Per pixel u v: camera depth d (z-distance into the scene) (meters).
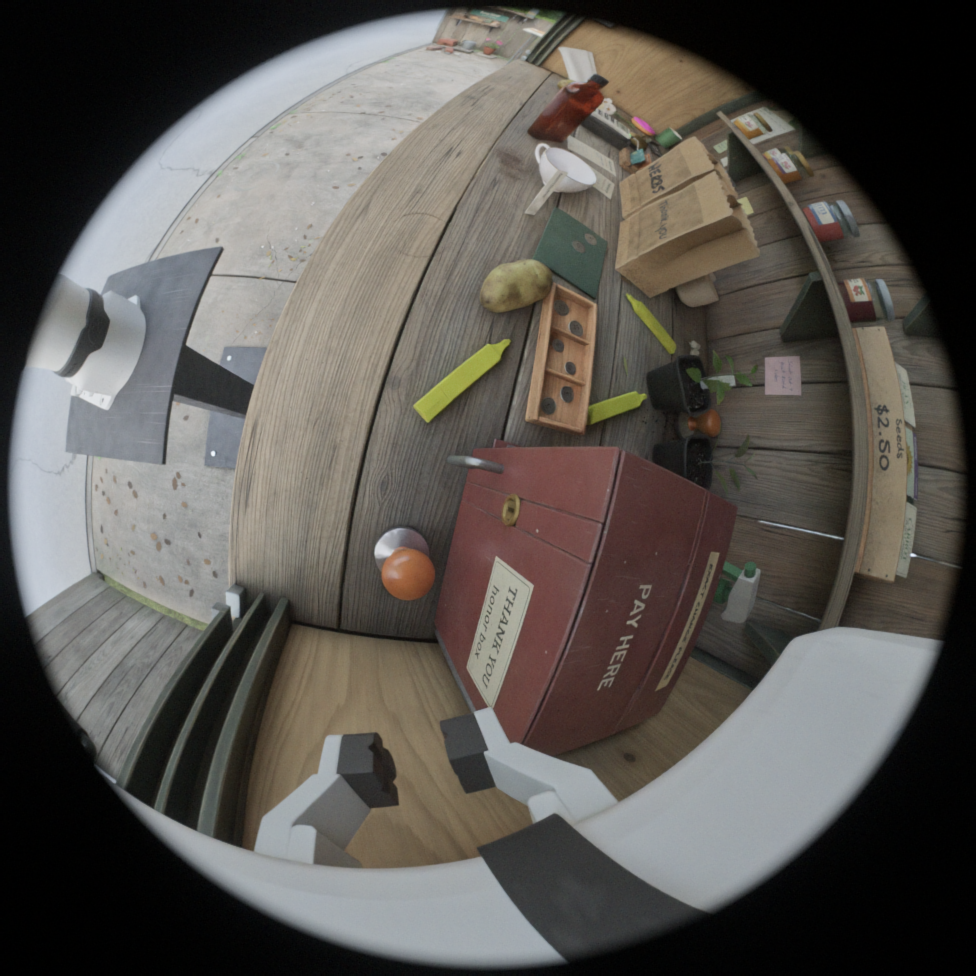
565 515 0.153
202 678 0.125
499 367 0.328
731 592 0.267
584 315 0.356
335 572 0.286
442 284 0.291
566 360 0.352
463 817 0.106
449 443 0.318
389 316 0.276
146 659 0.433
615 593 0.138
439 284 0.290
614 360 0.392
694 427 0.434
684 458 0.362
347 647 0.269
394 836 0.080
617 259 0.374
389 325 0.278
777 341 0.330
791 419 0.316
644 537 0.141
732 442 0.435
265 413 0.242
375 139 0.771
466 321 0.307
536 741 0.137
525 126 0.280
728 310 0.433
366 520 0.295
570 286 0.350
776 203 0.211
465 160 0.264
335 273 0.244
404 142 0.224
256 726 0.120
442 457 0.317
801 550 0.276
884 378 0.088
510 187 0.298
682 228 0.245
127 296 0.139
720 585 0.289
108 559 0.558
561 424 0.340
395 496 0.303
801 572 0.267
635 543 0.139
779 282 0.294
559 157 0.274
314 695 0.182
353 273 0.252
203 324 0.716
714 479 0.465
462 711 0.222
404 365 0.290
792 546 0.294
